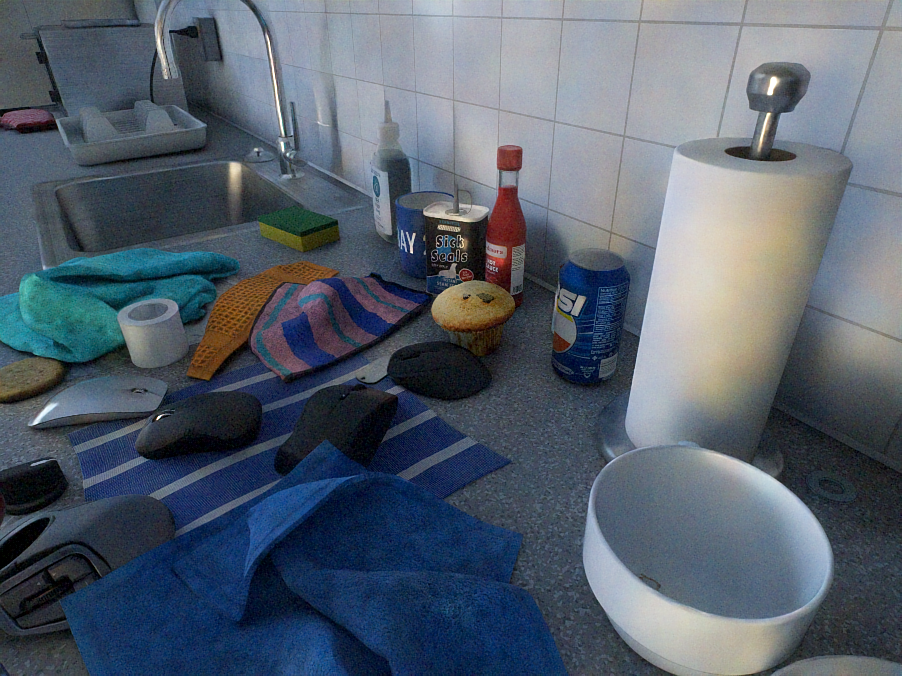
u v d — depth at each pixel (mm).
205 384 559
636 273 610
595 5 555
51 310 572
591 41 571
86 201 1214
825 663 253
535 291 731
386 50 892
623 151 578
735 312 360
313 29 1084
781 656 274
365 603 313
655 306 403
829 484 438
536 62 640
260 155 1334
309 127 1241
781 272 344
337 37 1013
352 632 312
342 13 973
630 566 368
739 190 327
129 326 561
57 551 336
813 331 473
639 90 542
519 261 657
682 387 401
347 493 394
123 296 626
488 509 420
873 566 375
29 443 489
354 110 1042
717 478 353
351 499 394
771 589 326
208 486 442
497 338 598
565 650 329
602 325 511
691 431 412
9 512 419
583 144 618
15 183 1195
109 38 1618
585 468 456
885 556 382
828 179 319
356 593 317
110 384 524
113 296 618
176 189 1302
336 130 1131
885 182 401
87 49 1600
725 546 358
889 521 407
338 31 1004
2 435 498
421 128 874
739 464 343
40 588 332
